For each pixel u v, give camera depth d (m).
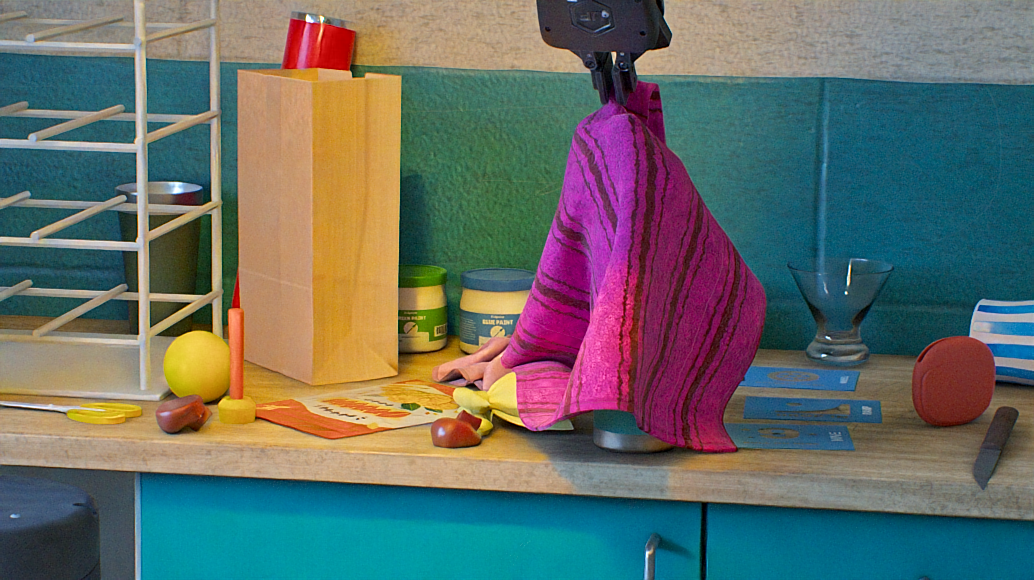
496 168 2.927
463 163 2.932
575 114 2.903
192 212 2.763
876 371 2.801
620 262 2.356
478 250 2.945
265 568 2.491
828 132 2.862
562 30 2.382
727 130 2.879
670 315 2.409
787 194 2.880
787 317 2.903
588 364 2.340
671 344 2.414
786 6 2.848
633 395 2.342
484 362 2.730
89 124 2.993
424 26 2.913
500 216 2.935
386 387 2.679
